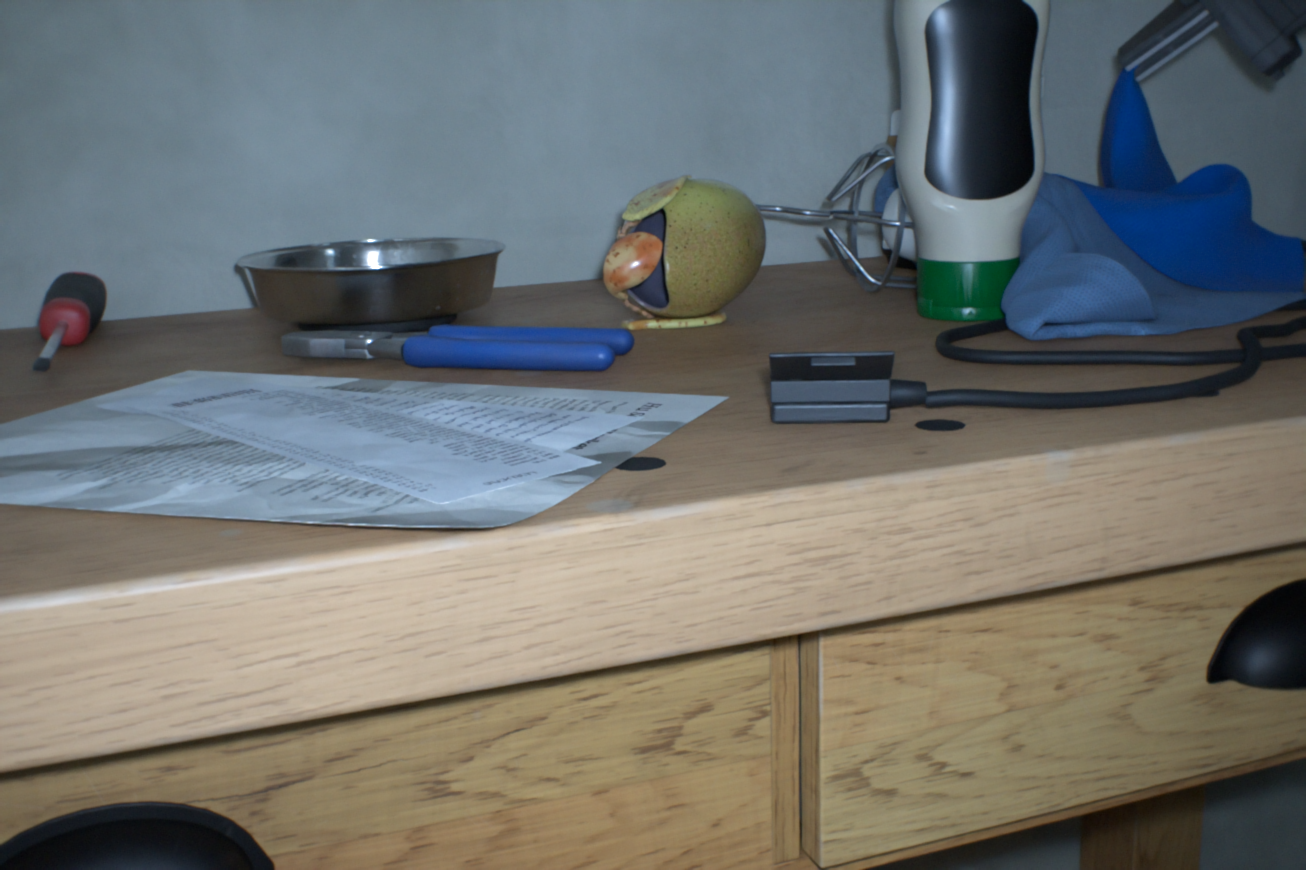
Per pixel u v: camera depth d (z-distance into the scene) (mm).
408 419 575
